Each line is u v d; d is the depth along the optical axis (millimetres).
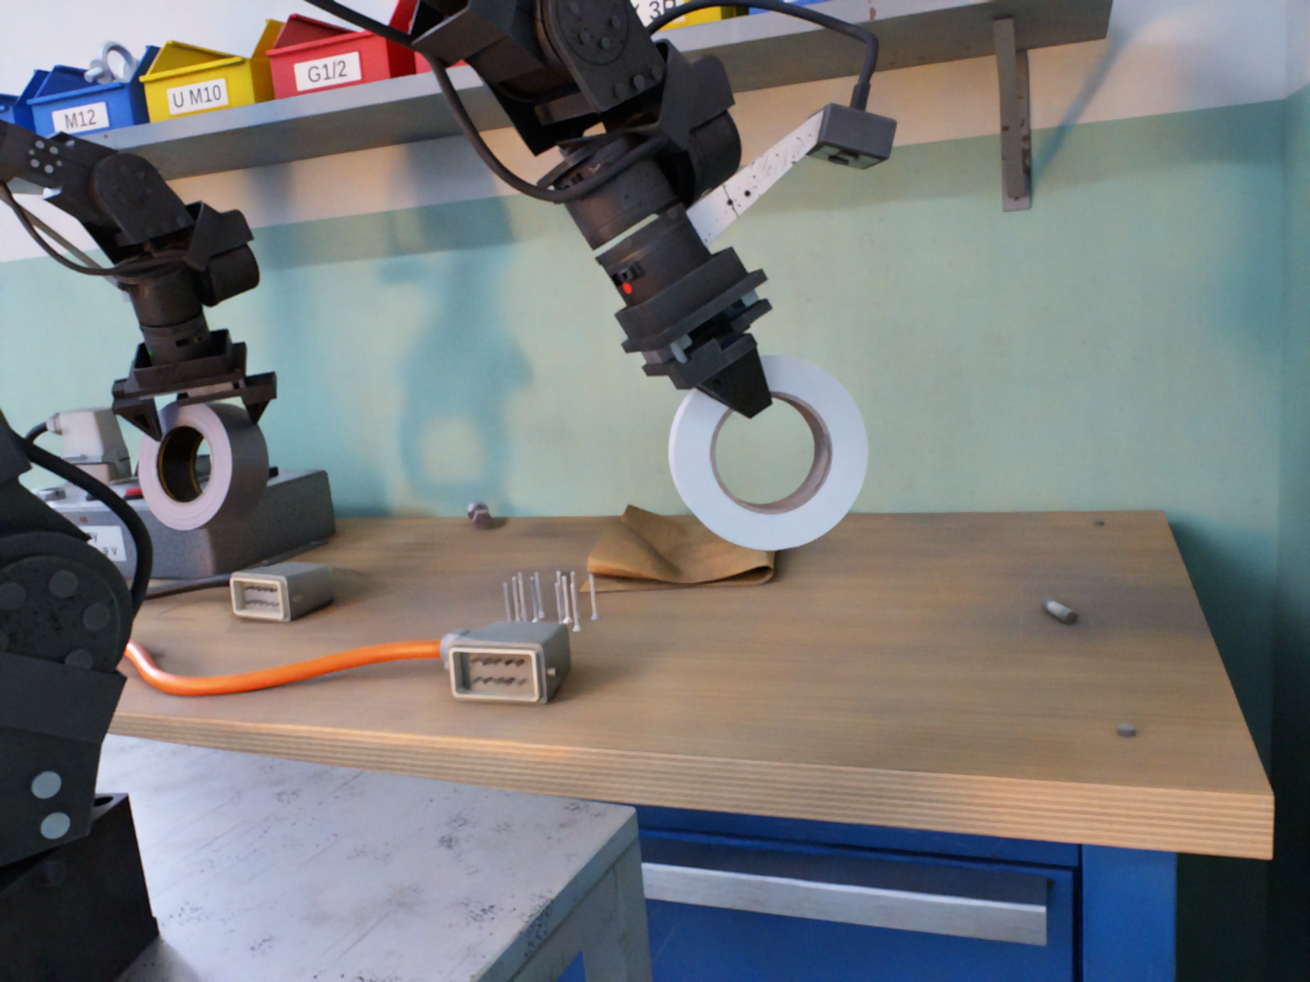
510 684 752
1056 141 1111
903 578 964
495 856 500
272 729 749
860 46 1015
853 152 608
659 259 592
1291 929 1061
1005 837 632
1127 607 832
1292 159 1008
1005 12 923
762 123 1208
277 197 1445
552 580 1063
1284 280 1057
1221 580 1144
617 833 518
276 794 586
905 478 1237
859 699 700
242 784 602
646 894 685
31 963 382
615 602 968
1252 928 1208
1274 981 1152
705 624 883
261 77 1168
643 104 607
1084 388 1151
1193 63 1055
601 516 1348
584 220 597
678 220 597
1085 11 944
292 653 901
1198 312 1099
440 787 577
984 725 644
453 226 1365
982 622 828
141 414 1037
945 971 663
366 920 456
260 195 1453
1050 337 1152
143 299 949
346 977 417
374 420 1466
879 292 1203
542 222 1323
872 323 1213
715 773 638
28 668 381
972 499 1216
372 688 800
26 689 382
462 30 534
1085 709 653
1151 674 698
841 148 606
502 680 753
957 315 1180
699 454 620
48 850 399
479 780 697
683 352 580
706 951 719
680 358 579
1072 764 584
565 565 1118
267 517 1263
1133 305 1118
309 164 1417
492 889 472
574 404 1359
